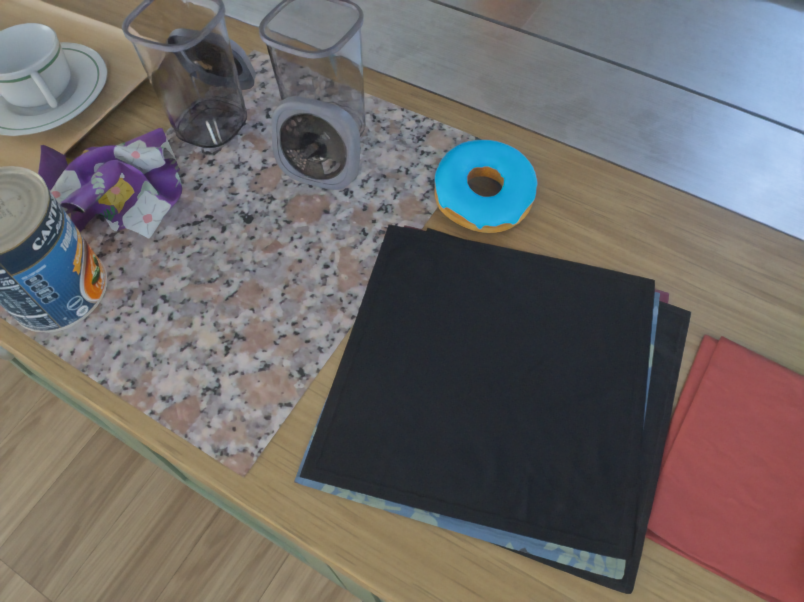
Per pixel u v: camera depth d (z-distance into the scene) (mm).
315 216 604
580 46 728
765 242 583
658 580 436
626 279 560
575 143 647
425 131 659
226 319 548
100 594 1279
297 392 512
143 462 1423
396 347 527
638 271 568
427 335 532
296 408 506
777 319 541
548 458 478
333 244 587
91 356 531
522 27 748
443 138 654
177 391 514
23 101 647
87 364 528
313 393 513
